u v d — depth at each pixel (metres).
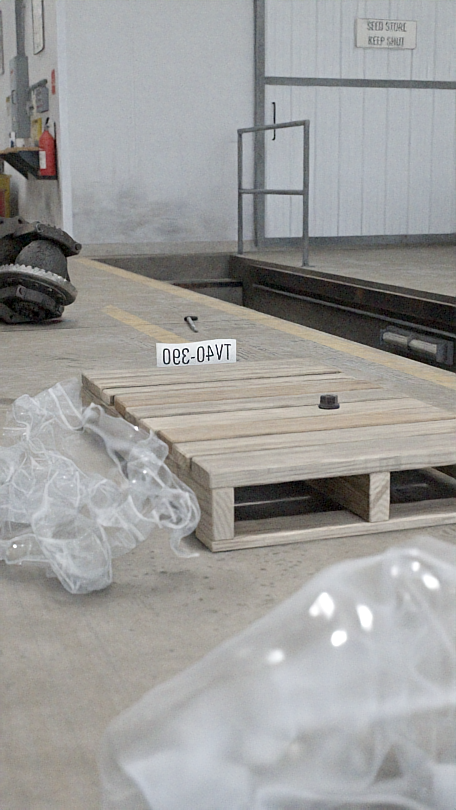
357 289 6.756
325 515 1.953
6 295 4.616
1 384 3.344
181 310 5.235
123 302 5.596
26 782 1.125
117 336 4.367
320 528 1.880
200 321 4.820
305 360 2.883
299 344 4.126
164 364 2.806
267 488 2.196
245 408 2.293
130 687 1.335
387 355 3.855
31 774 1.140
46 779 1.131
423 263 8.099
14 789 1.112
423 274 7.155
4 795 1.102
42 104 9.429
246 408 2.294
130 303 5.549
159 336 4.360
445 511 1.973
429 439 1.997
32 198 10.652
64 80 8.845
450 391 3.192
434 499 2.114
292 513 2.030
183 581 1.688
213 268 9.153
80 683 1.347
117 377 2.659
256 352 3.939
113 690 1.328
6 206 11.494
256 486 2.211
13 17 10.991
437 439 1.997
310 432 2.068
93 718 1.259
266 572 1.725
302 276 7.572
